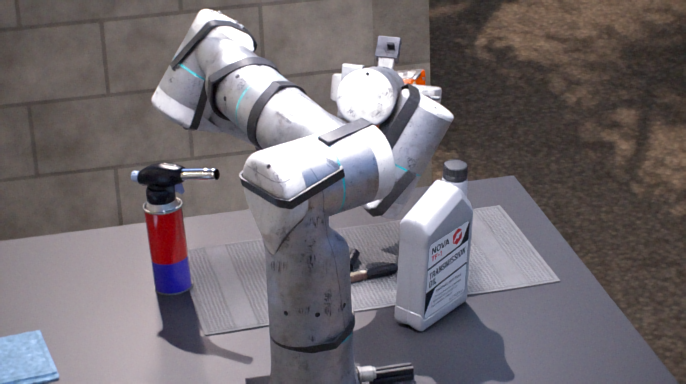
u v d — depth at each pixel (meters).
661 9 6.896
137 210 4.656
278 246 2.551
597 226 5.170
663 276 4.872
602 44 6.560
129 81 4.507
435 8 6.994
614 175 5.492
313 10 4.536
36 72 4.445
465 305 3.029
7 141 4.502
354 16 4.566
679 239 5.076
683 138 5.738
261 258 3.211
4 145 4.505
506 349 2.889
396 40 3.201
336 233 2.599
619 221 5.195
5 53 4.408
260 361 2.879
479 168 5.573
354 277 3.106
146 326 2.998
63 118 4.509
